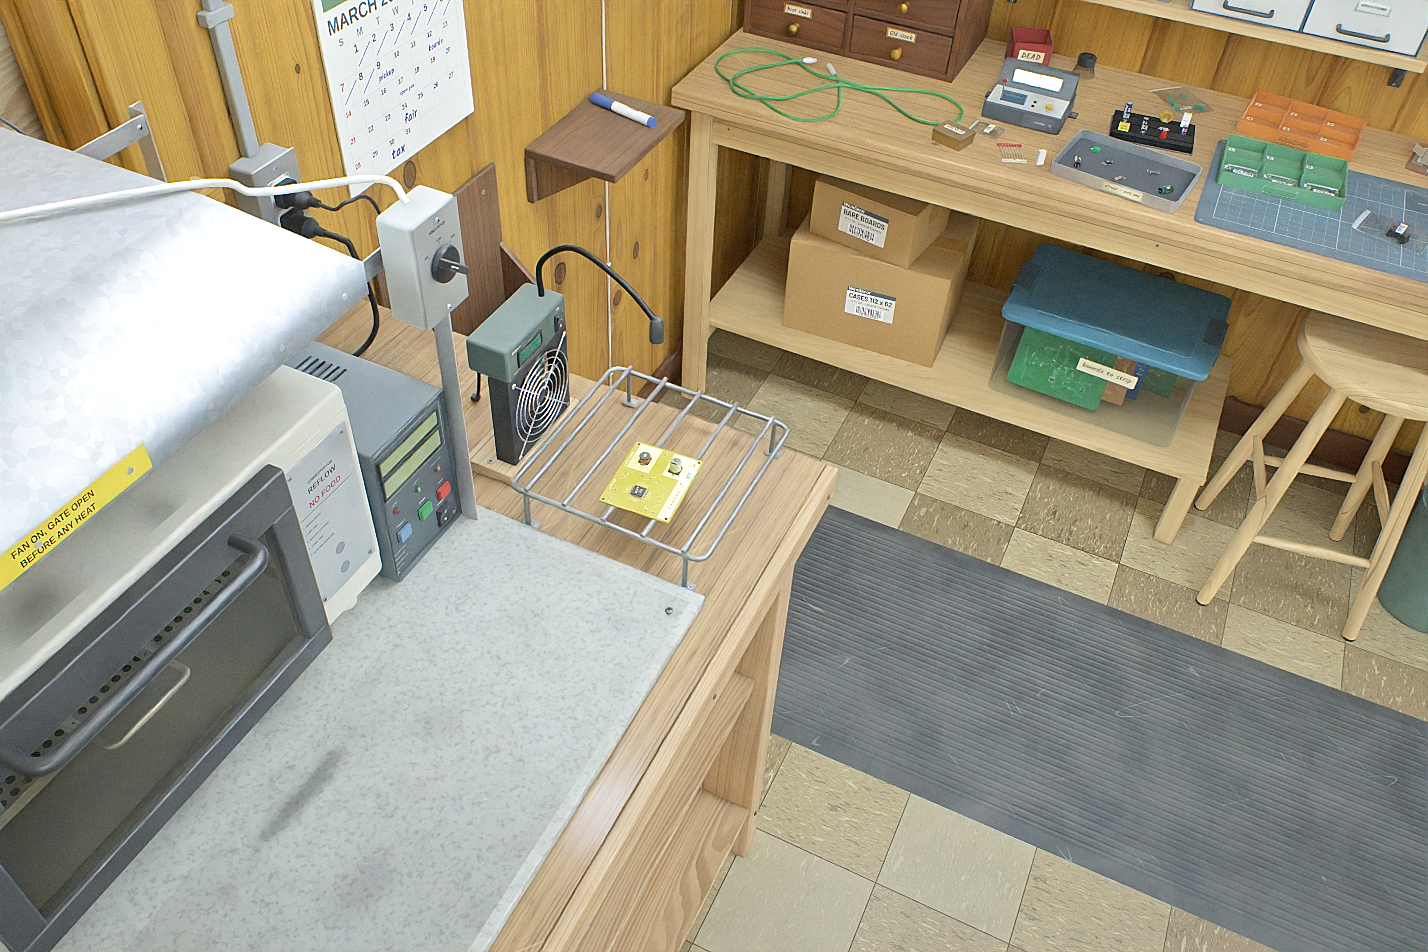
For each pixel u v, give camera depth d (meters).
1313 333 2.087
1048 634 2.315
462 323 1.836
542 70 1.830
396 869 0.956
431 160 1.632
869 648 2.269
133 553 0.832
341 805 0.995
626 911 1.360
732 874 1.924
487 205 1.788
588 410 1.397
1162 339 2.338
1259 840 2.007
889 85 2.284
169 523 0.855
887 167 2.181
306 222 1.327
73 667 0.772
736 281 2.797
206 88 1.222
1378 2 1.976
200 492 0.879
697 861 1.769
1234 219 1.970
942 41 2.258
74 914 0.856
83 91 1.095
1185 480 2.390
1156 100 2.288
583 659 1.117
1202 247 1.969
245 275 0.831
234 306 0.819
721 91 2.234
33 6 1.050
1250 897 1.930
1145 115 2.206
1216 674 2.261
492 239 1.835
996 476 2.646
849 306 2.564
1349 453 2.687
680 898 1.725
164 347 0.776
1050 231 2.116
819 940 1.850
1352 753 2.144
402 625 1.137
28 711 0.748
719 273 2.917
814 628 2.300
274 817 0.984
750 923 1.865
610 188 2.190
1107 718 2.176
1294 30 2.063
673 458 1.236
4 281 0.741
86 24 1.050
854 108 2.207
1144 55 2.357
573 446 1.350
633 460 1.251
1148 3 2.132
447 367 1.100
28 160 0.848
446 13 1.543
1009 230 2.732
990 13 2.427
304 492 0.973
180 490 0.879
